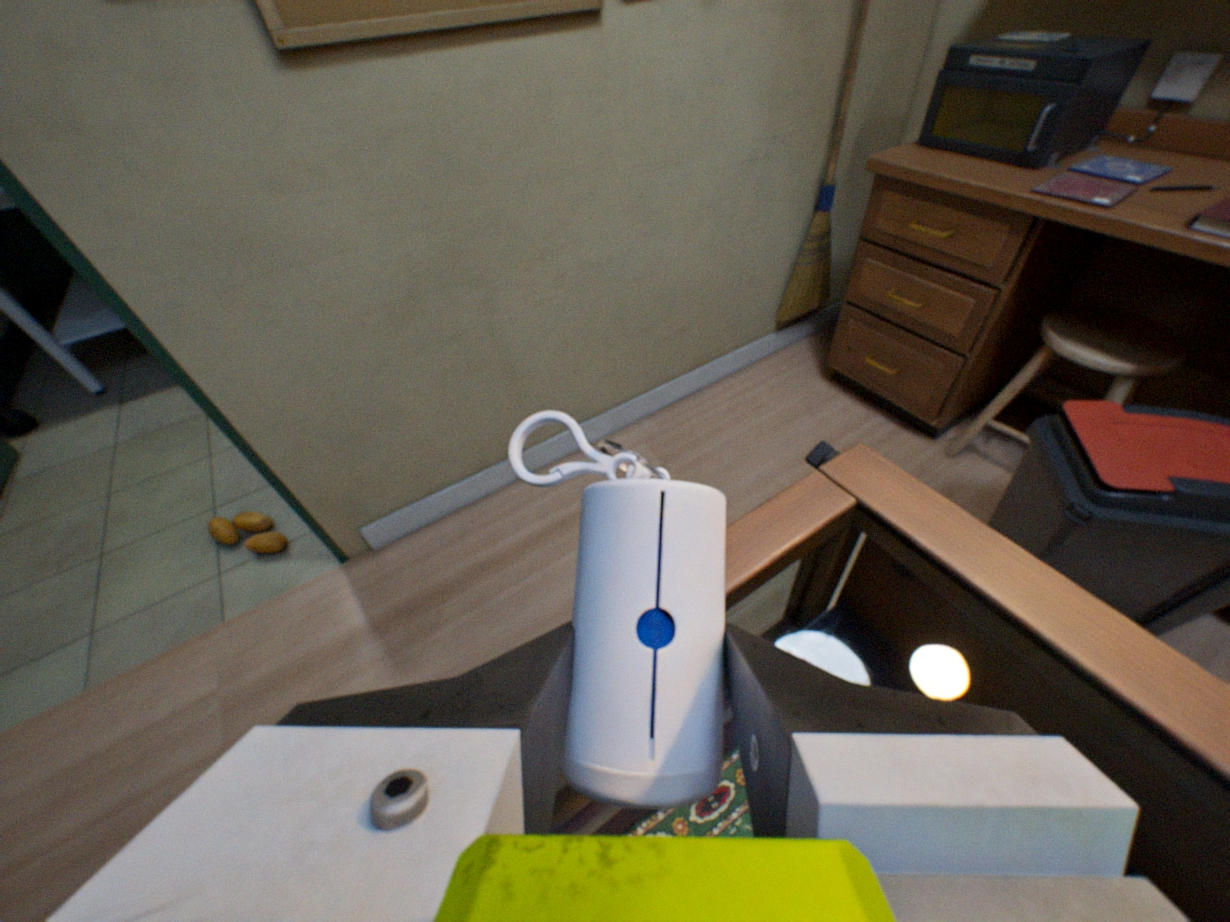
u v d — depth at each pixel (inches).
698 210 55.77
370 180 37.14
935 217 49.72
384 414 48.46
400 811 2.12
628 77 43.36
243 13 29.11
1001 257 46.58
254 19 29.48
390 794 2.17
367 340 43.60
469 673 3.60
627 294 56.88
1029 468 42.06
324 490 49.48
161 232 32.42
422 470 54.77
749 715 3.76
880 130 64.96
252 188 33.69
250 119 31.76
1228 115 44.73
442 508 58.83
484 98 38.25
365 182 37.04
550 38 38.45
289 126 32.98
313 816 2.19
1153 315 53.64
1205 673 10.12
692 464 63.49
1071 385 64.34
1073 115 44.12
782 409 69.92
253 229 34.95
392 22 32.35
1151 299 53.21
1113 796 2.33
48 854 38.44
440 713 2.98
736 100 50.58
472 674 3.58
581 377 60.13
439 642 48.70
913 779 2.41
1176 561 37.04
